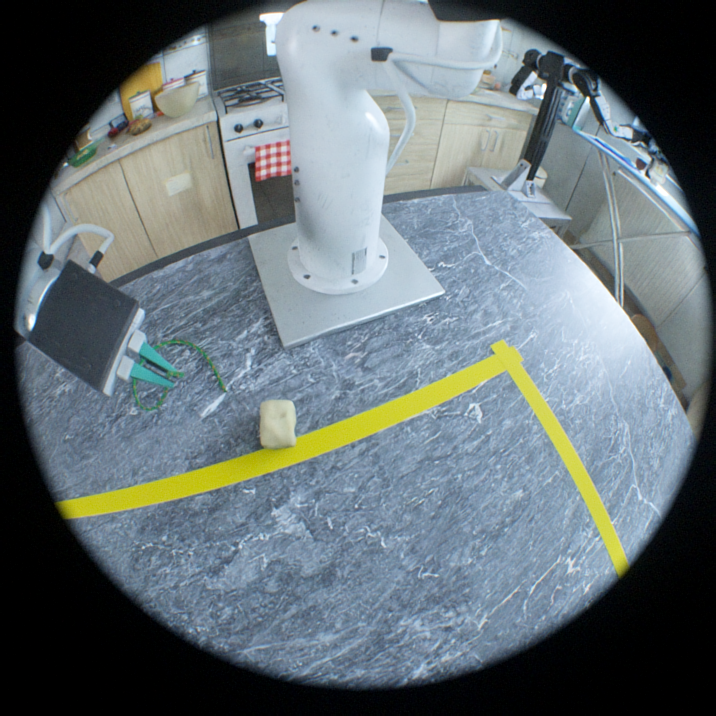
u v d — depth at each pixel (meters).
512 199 0.551
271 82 1.006
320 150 0.226
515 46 1.294
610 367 0.336
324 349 0.328
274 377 0.306
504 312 0.373
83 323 0.164
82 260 1.546
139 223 0.946
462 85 0.168
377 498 0.247
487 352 0.338
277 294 0.352
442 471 0.263
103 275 0.996
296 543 0.219
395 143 1.236
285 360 0.318
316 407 0.292
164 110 0.707
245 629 0.163
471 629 0.172
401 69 0.162
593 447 0.273
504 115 1.279
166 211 0.984
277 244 0.401
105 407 0.263
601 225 1.514
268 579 0.197
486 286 0.396
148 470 0.235
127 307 0.190
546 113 0.889
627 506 0.227
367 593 0.197
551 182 1.822
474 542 0.224
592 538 0.212
